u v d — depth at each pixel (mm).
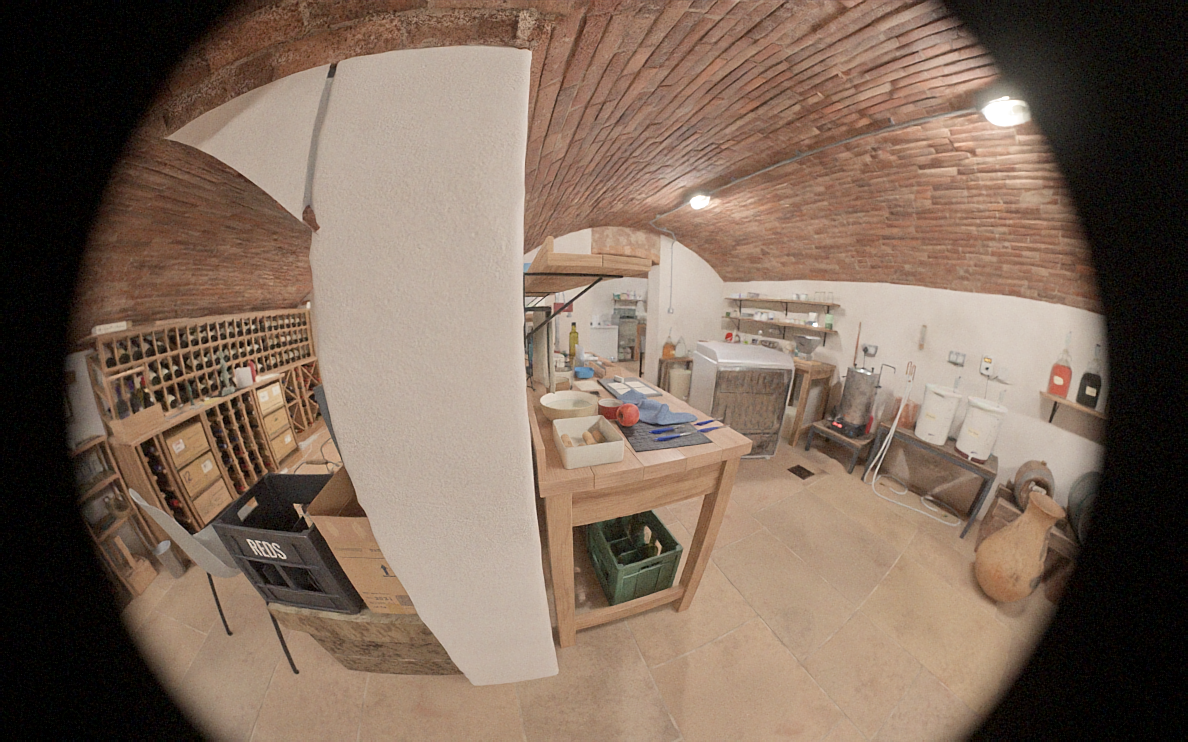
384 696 511
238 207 575
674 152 1304
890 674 399
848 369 1931
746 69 529
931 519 1065
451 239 336
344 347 328
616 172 1444
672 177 1746
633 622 966
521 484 467
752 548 1308
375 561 508
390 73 220
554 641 878
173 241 439
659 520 1180
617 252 3377
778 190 1623
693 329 3993
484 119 294
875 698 348
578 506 669
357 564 496
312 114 199
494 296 375
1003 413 646
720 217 2444
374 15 144
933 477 1300
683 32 347
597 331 6020
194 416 824
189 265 666
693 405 2572
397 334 349
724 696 592
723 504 819
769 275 3012
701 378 2363
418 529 435
